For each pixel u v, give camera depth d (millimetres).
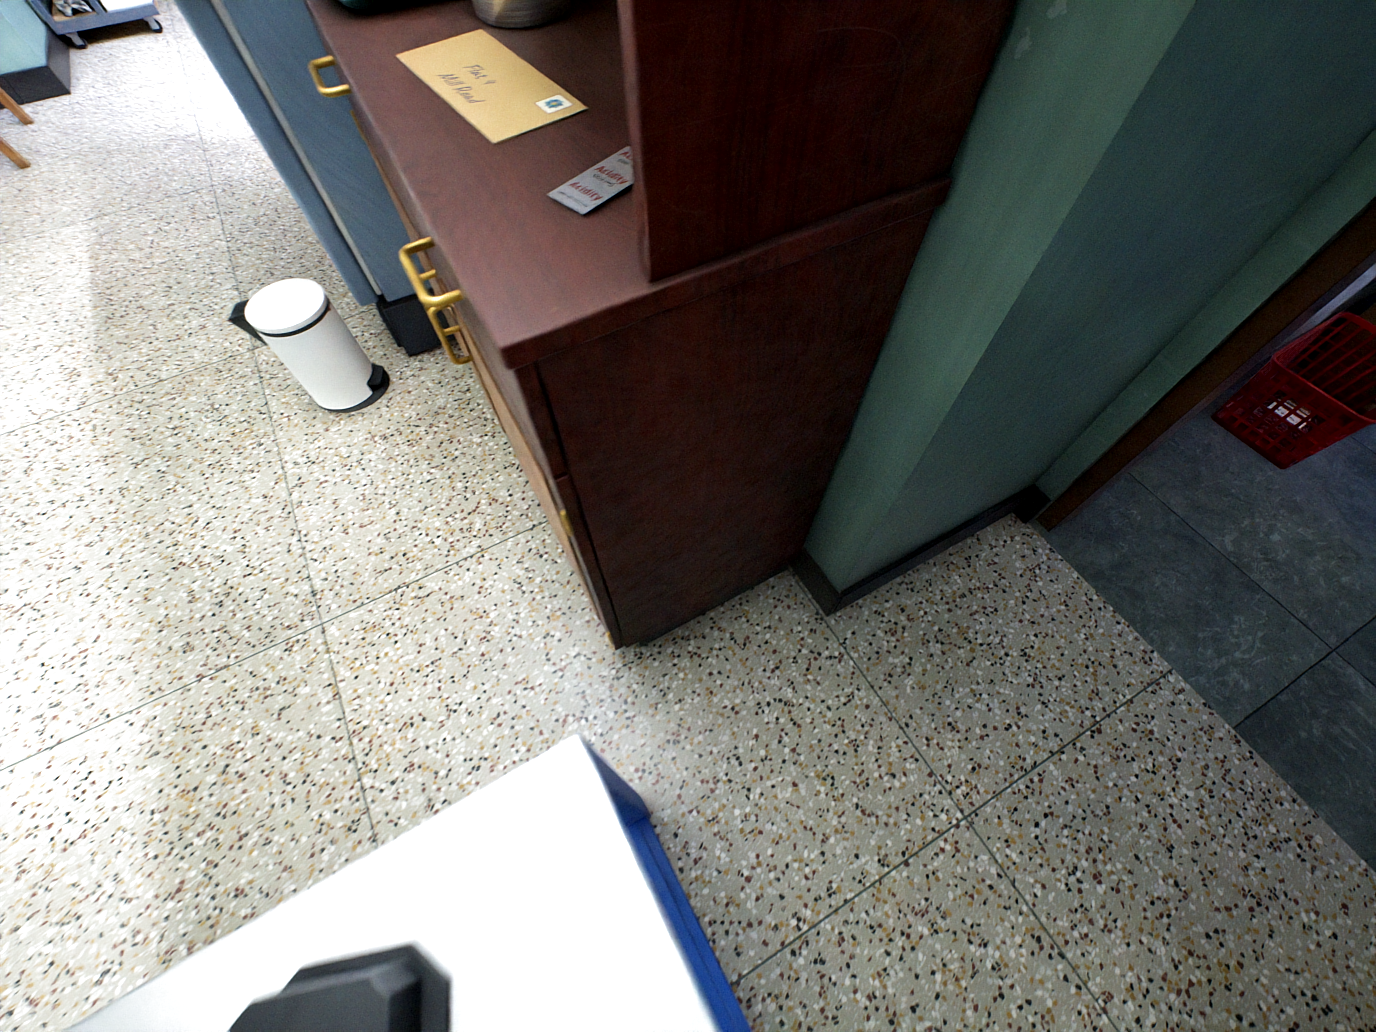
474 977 349
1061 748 1054
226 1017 341
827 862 969
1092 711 1086
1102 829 989
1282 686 1106
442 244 465
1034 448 985
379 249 1308
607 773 496
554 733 1077
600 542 713
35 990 895
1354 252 686
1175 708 1087
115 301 1702
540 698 1110
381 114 569
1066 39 395
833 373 674
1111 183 440
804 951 909
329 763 1055
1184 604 1191
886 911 934
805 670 1131
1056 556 1250
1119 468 1066
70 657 1161
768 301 518
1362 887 943
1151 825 991
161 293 1718
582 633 1174
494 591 1223
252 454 1413
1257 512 1299
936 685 1114
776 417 688
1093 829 989
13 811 1021
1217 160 497
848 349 649
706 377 560
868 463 830
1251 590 1205
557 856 380
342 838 995
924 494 866
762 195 424
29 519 1326
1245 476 1348
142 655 1161
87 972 905
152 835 1000
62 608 1214
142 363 1573
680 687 1117
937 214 547
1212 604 1190
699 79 336
